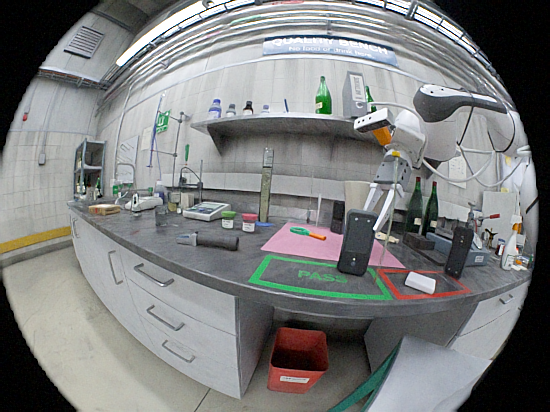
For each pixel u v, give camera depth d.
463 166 0.506
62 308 0.447
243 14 0.613
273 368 0.471
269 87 0.817
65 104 0.710
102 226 0.386
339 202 0.583
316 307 0.212
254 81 0.833
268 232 0.563
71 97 0.759
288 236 0.530
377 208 0.351
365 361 0.666
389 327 0.575
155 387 0.389
